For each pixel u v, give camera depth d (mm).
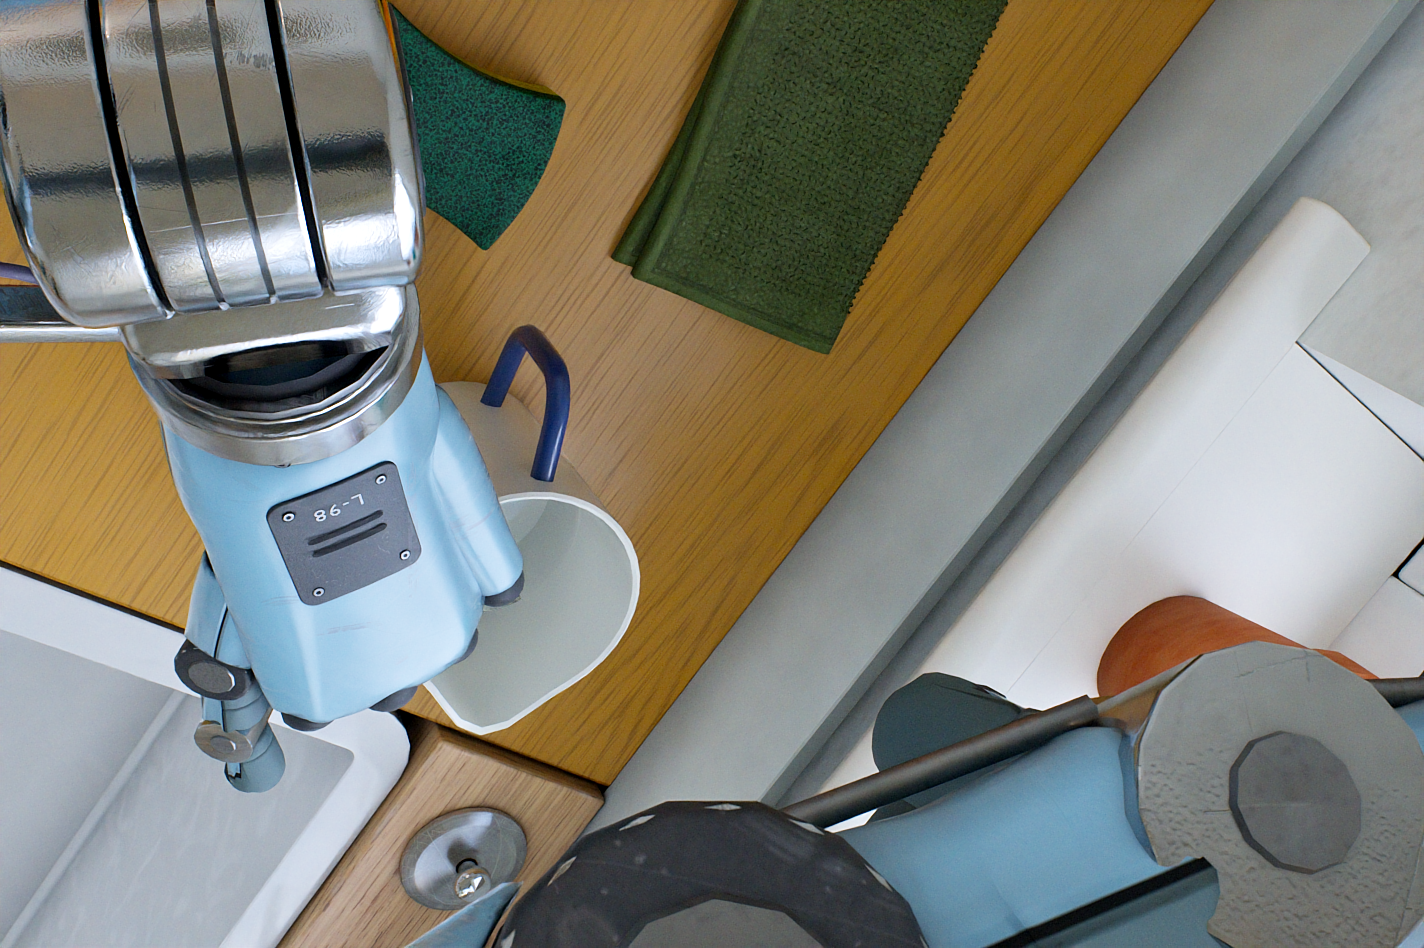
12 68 230
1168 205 658
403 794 725
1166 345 666
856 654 684
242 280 256
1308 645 714
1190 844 76
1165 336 669
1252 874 76
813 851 70
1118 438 617
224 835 789
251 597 370
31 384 571
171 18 237
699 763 736
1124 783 78
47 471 590
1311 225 591
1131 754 78
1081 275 681
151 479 608
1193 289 668
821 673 697
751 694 729
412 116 256
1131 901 74
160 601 635
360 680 402
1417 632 691
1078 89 690
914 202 685
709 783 723
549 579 638
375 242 256
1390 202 607
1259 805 77
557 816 769
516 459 567
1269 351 609
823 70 625
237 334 297
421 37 539
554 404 546
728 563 745
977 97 671
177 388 310
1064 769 79
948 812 78
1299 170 652
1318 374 627
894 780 83
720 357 685
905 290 707
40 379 571
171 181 238
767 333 689
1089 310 667
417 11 560
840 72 629
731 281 655
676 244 635
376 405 320
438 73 547
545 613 624
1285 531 667
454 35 569
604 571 605
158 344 294
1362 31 617
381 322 305
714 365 686
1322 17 638
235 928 735
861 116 643
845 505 738
